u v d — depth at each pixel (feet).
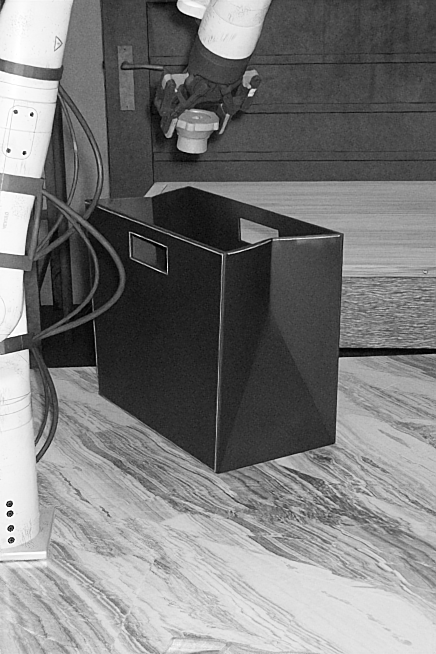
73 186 4.557
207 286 5.175
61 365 13.997
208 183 10.505
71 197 4.547
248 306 5.222
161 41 11.559
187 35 11.515
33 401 6.269
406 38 11.291
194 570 4.552
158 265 6.222
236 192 10.106
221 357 5.174
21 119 4.201
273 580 4.468
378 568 4.534
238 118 11.686
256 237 8.574
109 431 5.862
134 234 5.694
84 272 16.186
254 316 5.278
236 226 6.034
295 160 11.725
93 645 4.084
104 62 11.697
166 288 5.499
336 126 11.600
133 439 5.761
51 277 15.915
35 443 5.024
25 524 4.707
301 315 5.392
